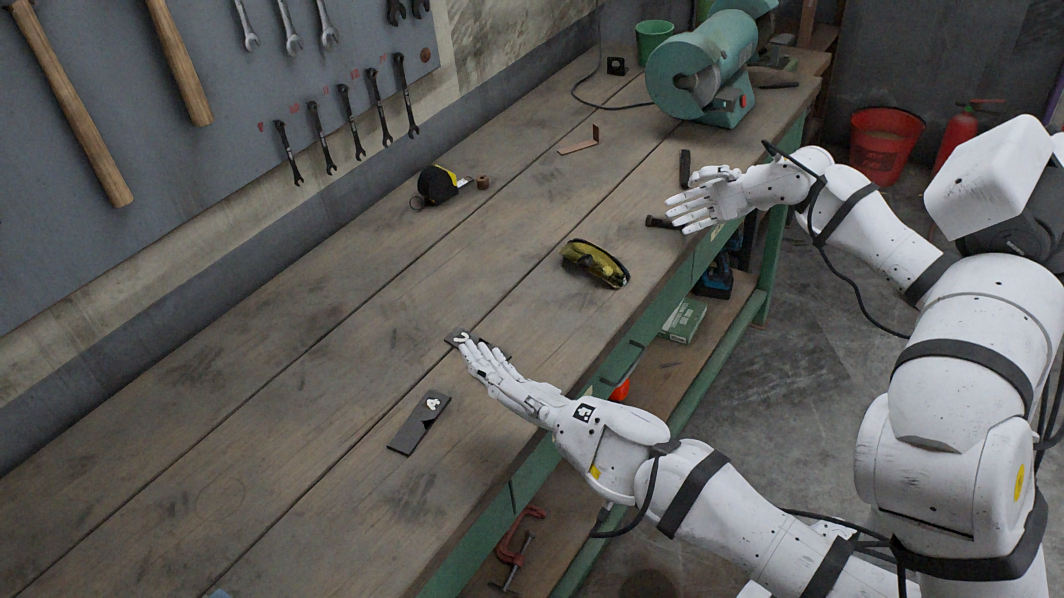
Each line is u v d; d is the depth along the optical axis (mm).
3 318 1005
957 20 2587
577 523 1676
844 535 1376
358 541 935
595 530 803
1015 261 580
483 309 1259
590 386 1228
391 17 1396
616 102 1810
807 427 2032
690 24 2678
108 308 1154
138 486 1037
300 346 1233
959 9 2562
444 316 1255
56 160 995
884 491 537
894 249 1022
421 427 1063
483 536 1070
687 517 742
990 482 482
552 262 1341
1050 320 548
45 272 1033
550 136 1709
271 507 988
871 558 862
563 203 1486
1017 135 596
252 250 1356
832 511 1826
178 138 1136
